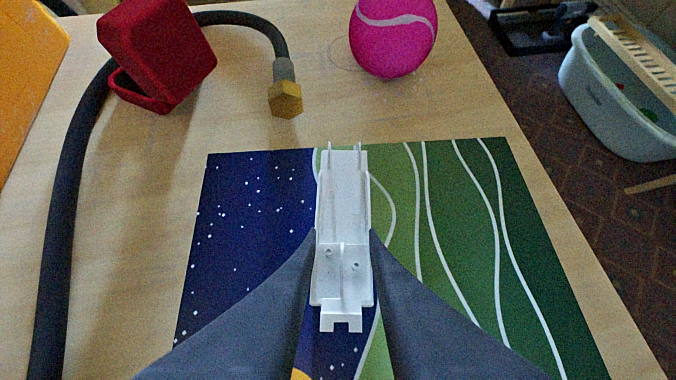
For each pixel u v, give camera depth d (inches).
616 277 37.29
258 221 6.71
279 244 6.44
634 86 51.81
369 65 8.07
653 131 38.69
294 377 5.24
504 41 58.56
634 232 40.26
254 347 2.55
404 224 6.68
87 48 9.93
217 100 8.77
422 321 2.91
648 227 40.62
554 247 6.59
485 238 6.52
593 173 44.91
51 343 5.29
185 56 7.20
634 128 41.43
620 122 42.97
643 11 51.62
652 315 35.12
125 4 6.32
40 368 5.05
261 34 10.34
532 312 5.78
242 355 2.45
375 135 8.14
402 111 8.58
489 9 66.20
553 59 57.87
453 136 8.13
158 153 7.82
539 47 56.52
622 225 40.76
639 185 41.02
